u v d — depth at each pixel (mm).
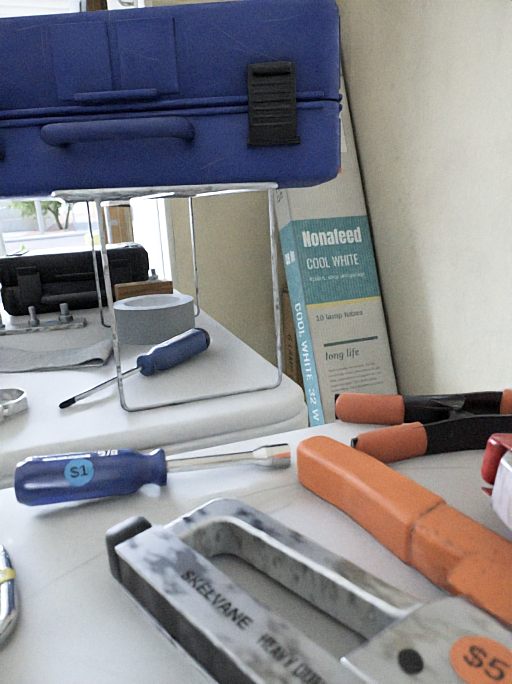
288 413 466
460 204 1031
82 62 481
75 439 415
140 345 682
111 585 252
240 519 256
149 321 673
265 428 457
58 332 782
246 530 250
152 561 227
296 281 1296
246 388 505
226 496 322
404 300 1257
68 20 474
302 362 1332
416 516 246
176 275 1448
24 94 492
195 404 472
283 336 1599
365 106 1302
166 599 211
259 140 483
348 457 302
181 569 221
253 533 247
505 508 229
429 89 1071
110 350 639
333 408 1261
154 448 430
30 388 541
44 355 651
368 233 1335
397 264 1264
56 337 752
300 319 1306
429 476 332
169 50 475
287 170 500
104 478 315
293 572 232
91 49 478
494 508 238
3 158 509
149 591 222
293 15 465
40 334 776
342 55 1372
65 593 249
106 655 213
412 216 1182
